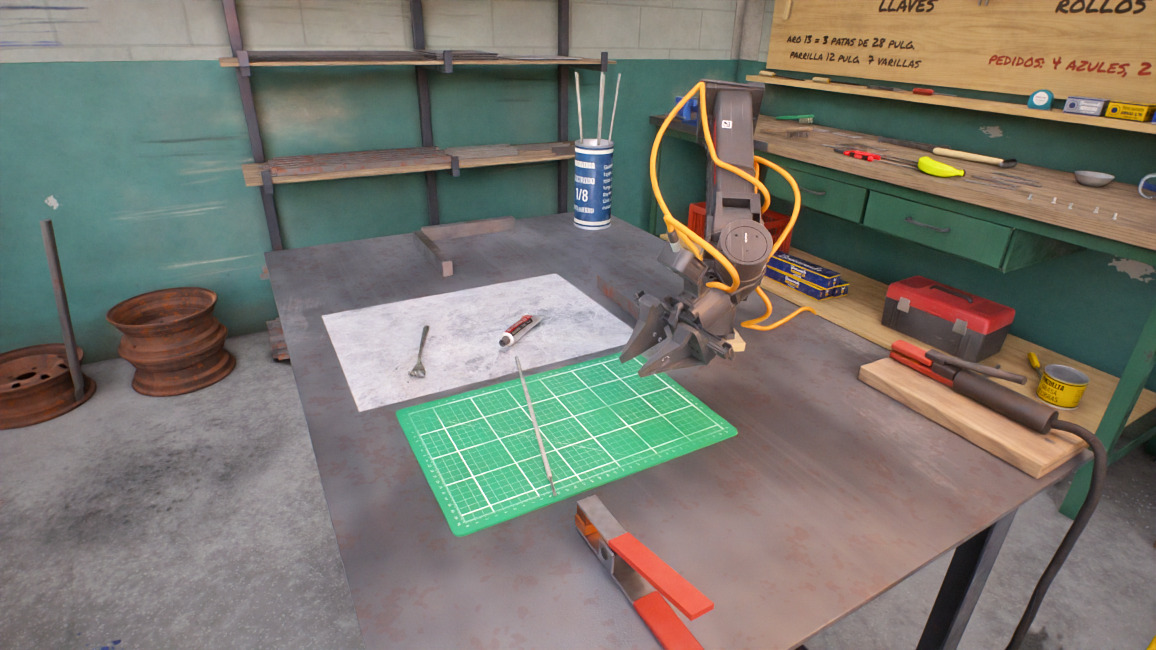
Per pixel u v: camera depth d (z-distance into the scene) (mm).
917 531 608
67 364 2229
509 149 2769
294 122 2519
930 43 2535
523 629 498
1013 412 740
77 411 2178
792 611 520
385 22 2543
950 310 2219
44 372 2202
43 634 1386
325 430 731
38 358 2249
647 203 3594
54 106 2120
